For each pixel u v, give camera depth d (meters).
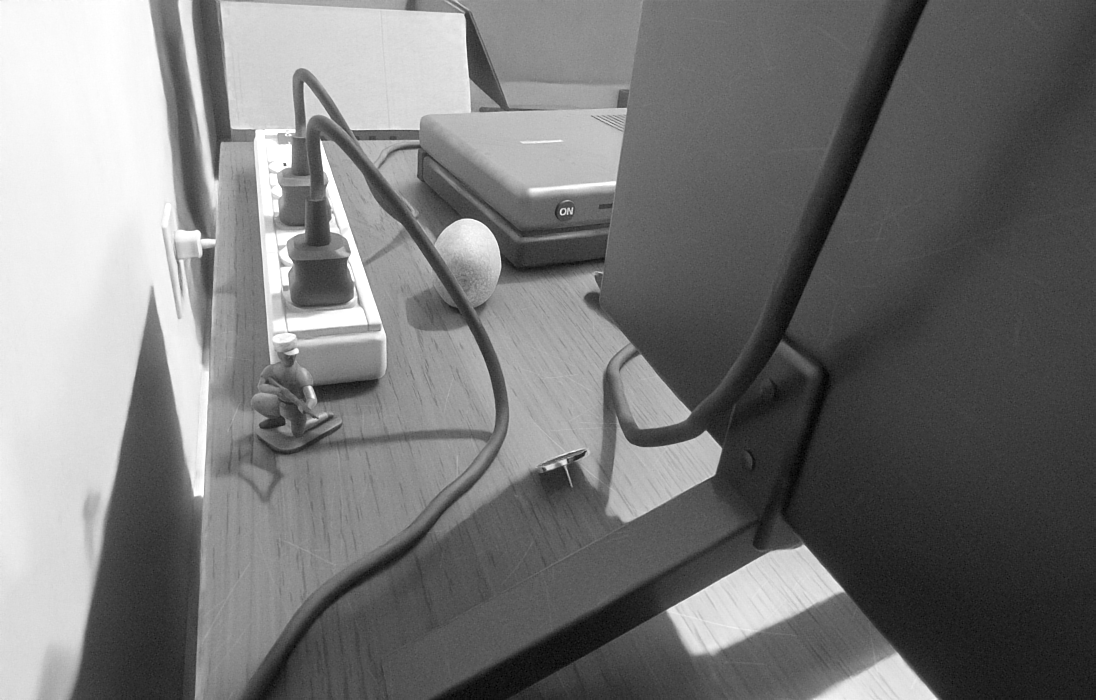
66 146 0.435
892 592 0.166
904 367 0.157
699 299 0.231
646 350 0.268
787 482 0.196
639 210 0.262
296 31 0.900
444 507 0.281
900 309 0.157
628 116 0.263
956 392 0.146
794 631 0.249
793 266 0.150
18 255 0.334
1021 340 0.132
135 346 0.581
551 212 0.458
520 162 0.492
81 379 0.416
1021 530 0.135
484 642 0.205
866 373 0.168
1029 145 0.127
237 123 0.883
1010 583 0.138
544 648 0.202
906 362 0.157
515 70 2.170
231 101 0.880
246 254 0.463
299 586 0.247
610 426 0.341
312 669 0.221
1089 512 0.123
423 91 0.949
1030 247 0.128
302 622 0.227
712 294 0.224
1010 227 0.132
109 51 0.596
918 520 0.158
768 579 0.269
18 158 0.347
